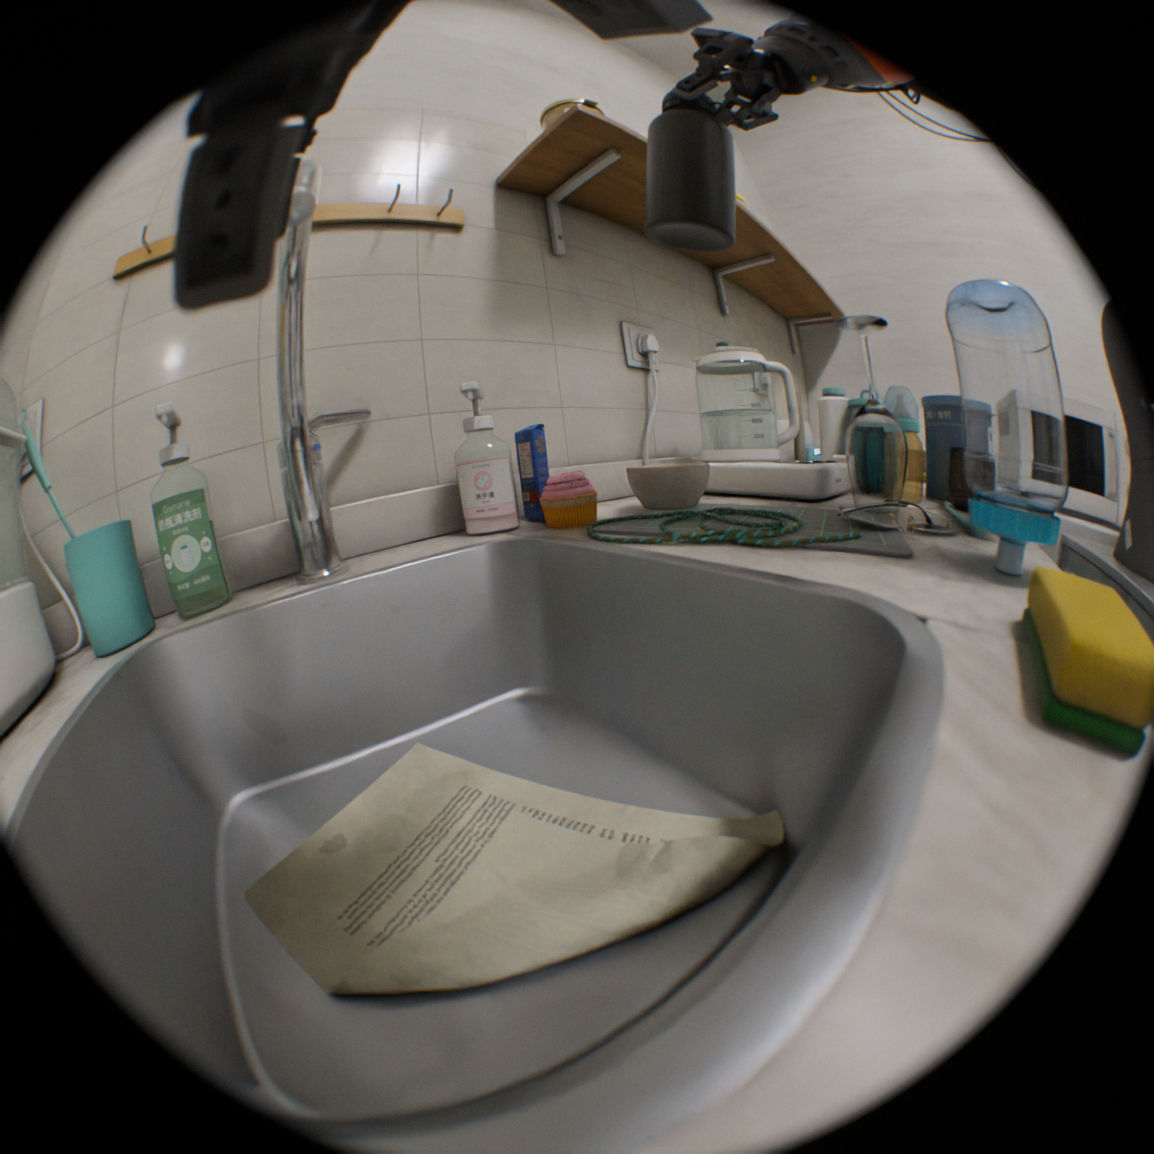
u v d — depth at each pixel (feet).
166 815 0.392
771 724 0.595
